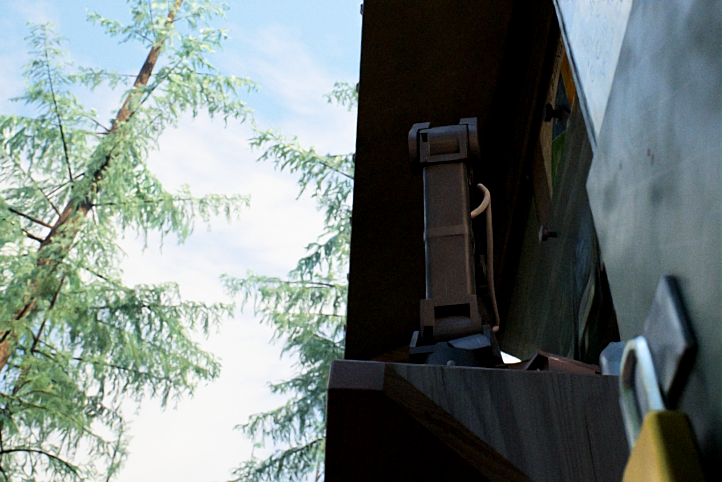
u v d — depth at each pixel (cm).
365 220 213.8
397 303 238.7
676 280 30.5
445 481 75.7
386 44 186.3
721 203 27.0
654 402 27.8
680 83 31.8
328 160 2070.9
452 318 85.1
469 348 79.6
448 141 100.8
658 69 34.6
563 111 155.2
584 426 63.5
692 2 31.2
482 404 64.1
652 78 35.3
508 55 206.2
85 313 1448.0
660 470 25.2
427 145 100.5
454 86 203.2
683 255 30.0
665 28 34.1
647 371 28.8
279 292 1824.0
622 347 81.2
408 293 238.6
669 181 32.1
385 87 192.9
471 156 100.8
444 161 98.8
